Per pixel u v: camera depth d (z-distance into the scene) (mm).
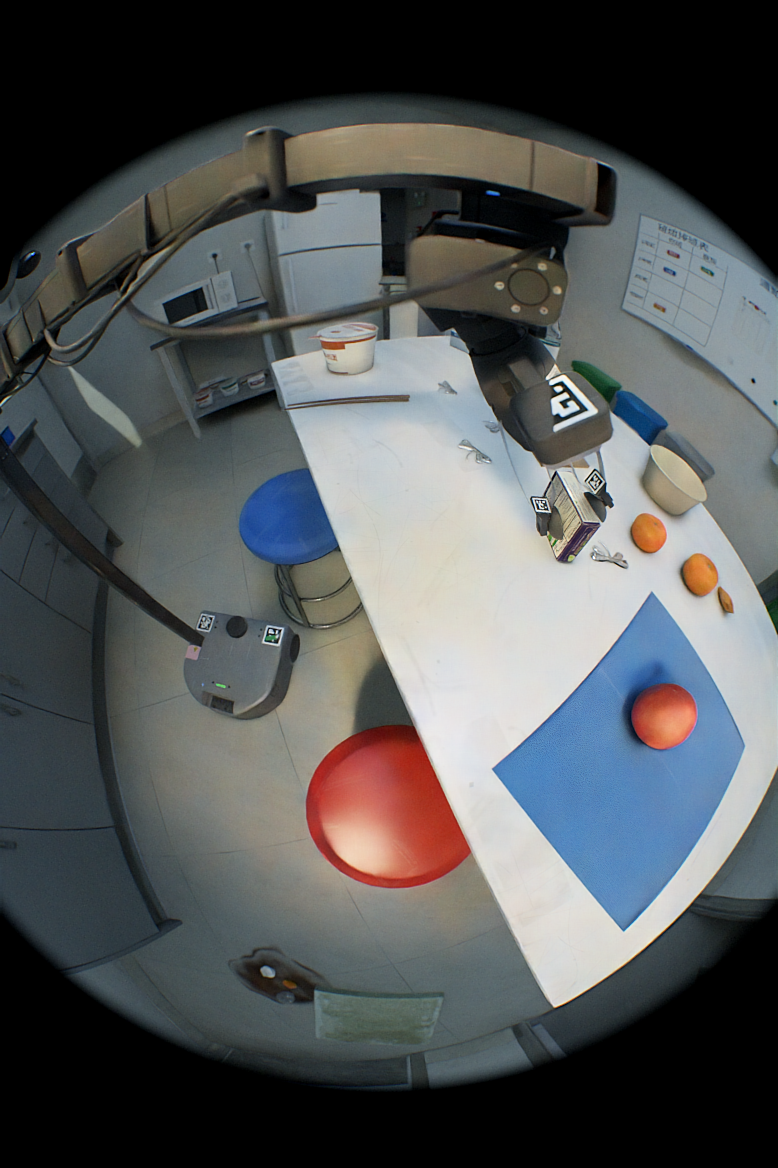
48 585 691
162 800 759
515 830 208
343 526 368
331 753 504
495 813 218
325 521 736
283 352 1821
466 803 225
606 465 440
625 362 1173
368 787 463
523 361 147
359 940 547
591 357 1390
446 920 585
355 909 617
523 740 249
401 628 306
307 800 460
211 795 793
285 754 878
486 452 438
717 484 958
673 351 811
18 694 420
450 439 453
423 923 583
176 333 61
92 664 904
